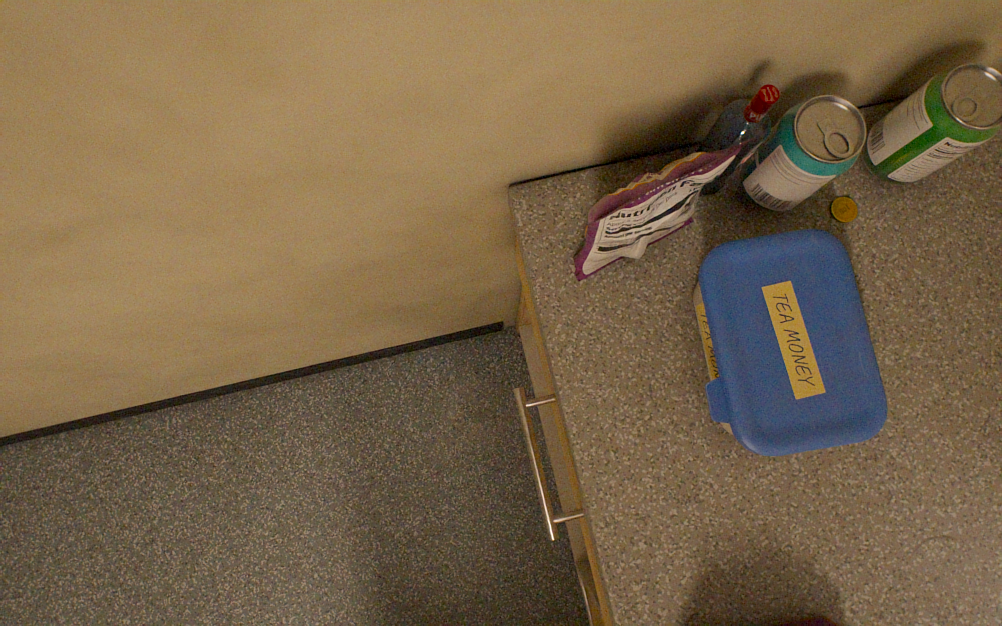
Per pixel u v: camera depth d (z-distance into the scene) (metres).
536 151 0.551
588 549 0.744
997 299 0.580
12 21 0.279
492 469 1.444
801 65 0.504
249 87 0.367
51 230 0.483
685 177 0.451
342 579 1.407
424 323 1.215
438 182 0.568
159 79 0.341
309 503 1.435
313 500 1.436
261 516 1.431
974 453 0.557
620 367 0.572
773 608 0.536
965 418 0.562
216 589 1.405
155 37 0.310
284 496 1.438
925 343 0.574
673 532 0.548
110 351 0.876
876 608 0.536
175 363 1.049
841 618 0.535
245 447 1.458
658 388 0.569
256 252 0.633
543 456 1.448
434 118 0.453
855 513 0.549
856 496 0.551
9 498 1.443
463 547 1.416
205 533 1.426
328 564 1.412
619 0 0.368
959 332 0.575
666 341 0.576
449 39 0.367
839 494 0.552
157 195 0.468
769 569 0.542
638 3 0.375
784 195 0.542
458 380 1.479
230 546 1.421
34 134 0.362
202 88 0.357
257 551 1.418
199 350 0.997
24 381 0.929
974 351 0.572
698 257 0.589
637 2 0.373
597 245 0.535
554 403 0.752
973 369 0.569
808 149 0.488
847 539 0.545
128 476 1.449
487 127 0.486
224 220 0.540
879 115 0.612
